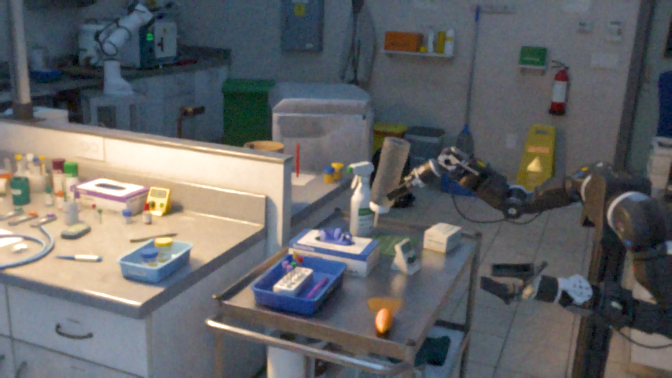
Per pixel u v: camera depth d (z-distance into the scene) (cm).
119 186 223.8
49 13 537.3
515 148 592.9
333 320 161.3
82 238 194.4
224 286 192.3
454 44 590.6
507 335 335.8
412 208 525.8
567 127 571.5
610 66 546.0
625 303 142.1
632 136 562.2
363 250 187.2
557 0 549.5
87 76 503.1
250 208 210.6
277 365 170.3
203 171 216.9
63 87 476.3
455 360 205.9
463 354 229.2
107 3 596.0
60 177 230.1
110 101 468.1
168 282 168.4
